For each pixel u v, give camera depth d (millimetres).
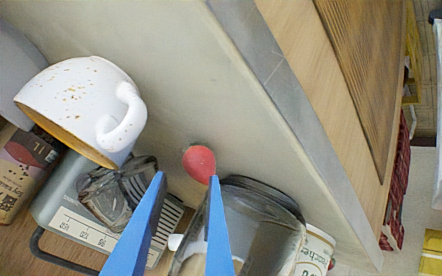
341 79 180
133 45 109
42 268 384
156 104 152
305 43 139
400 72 385
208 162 154
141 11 88
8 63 143
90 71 118
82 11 105
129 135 101
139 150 282
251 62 89
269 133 119
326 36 161
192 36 88
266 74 96
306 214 196
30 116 135
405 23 463
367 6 230
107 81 120
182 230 481
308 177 139
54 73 112
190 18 81
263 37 94
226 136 144
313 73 146
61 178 315
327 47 161
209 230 111
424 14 723
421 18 739
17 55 149
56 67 116
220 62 92
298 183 152
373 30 243
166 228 436
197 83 111
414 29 692
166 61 108
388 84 293
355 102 197
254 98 101
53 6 111
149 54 110
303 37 137
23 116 161
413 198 1022
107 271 93
